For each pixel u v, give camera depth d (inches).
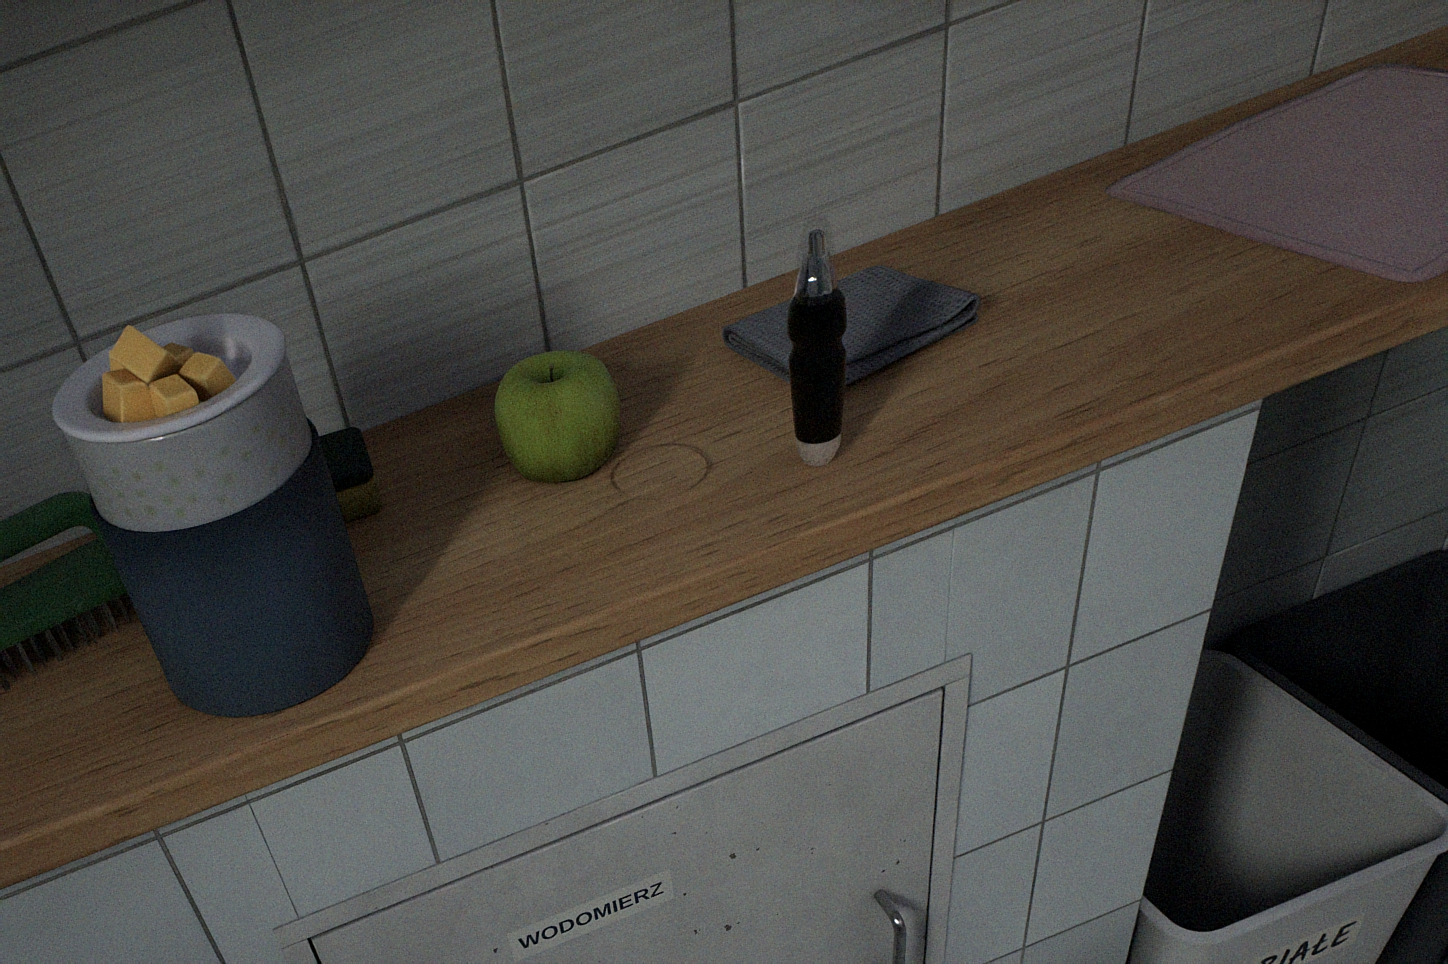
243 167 31.96
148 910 31.49
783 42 33.85
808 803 35.83
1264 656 53.59
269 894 32.32
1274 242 32.85
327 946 33.83
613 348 37.01
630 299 37.07
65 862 28.85
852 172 36.63
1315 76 38.66
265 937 33.21
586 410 31.23
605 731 32.18
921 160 37.01
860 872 38.46
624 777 33.38
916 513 29.70
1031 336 32.54
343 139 32.23
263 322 26.46
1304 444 48.50
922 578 32.07
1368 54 38.90
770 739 33.90
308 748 28.83
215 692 28.73
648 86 33.55
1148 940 45.85
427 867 33.28
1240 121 37.67
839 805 36.27
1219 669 52.20
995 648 34.40
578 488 32.49
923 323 33.09
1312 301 30.83
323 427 36.79
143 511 25.72
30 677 32.26
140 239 32.30
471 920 34.82
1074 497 31.86
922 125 36.36
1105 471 31.63
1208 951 44.31
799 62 34.29
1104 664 36.08
